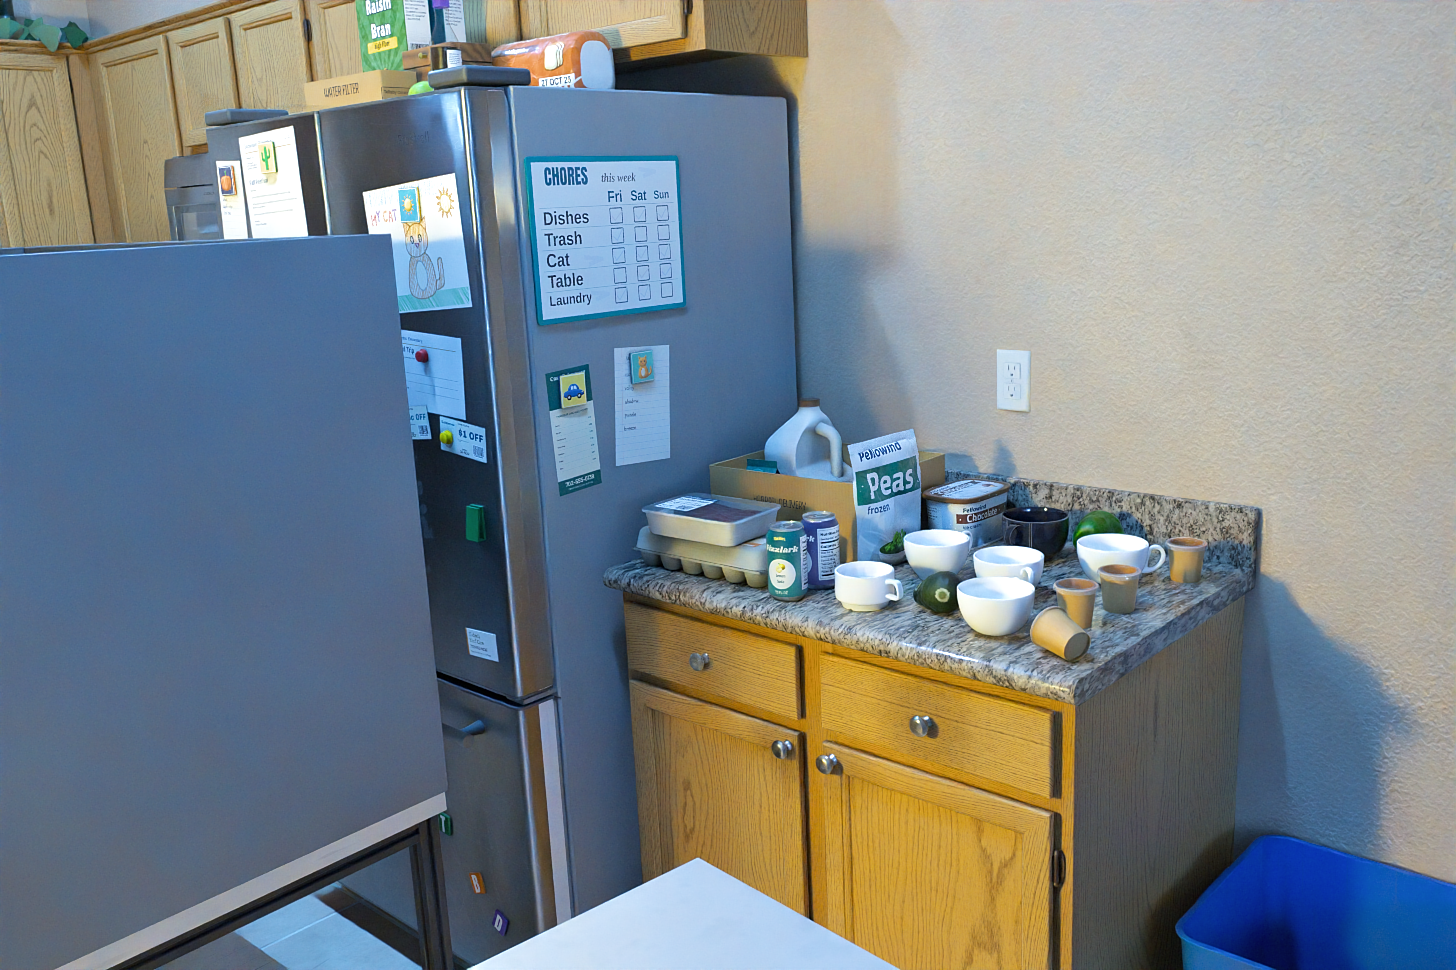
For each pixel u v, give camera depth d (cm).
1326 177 191.1
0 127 391.5
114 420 145.5
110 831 150.4
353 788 175.6
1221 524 210.3
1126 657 175.2
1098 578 201.4
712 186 240.0
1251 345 203.5
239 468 157.8
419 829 187.1
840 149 251.0
